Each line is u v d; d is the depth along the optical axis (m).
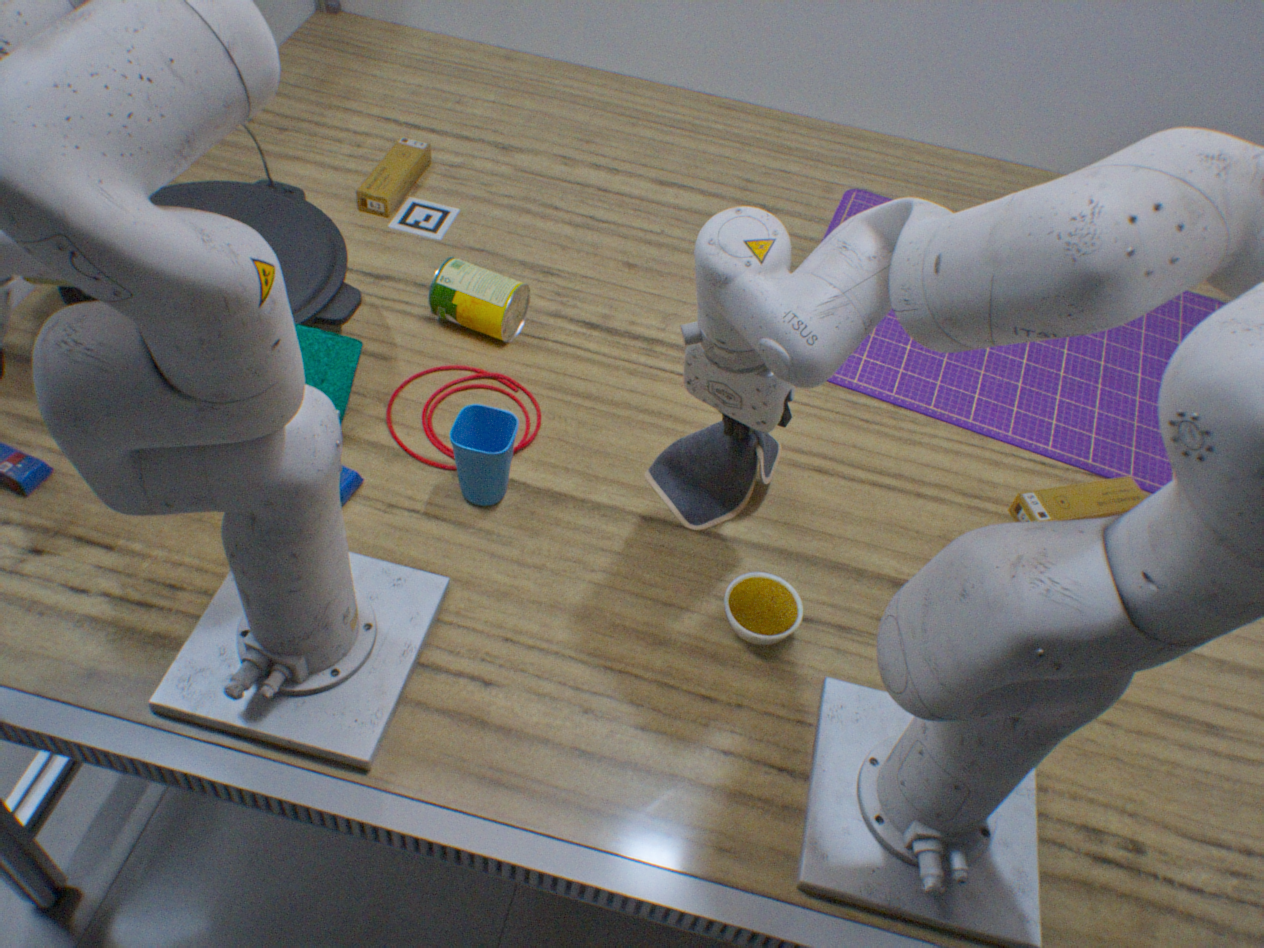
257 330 0.585
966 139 1.710
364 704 0.938
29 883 1.482
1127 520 0.593
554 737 0.956
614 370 1.286
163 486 0.725
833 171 1.642
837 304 0.755
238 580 0.850
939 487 1.218
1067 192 0.529
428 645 1.004
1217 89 1.566
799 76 1.697
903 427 1.278
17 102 0.469
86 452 0.654
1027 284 0.544
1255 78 1.543
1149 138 0.562
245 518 0.802
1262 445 0.442
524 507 1.128
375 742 0.915
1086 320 0.537
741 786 0.945
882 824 0.908
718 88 1.744
